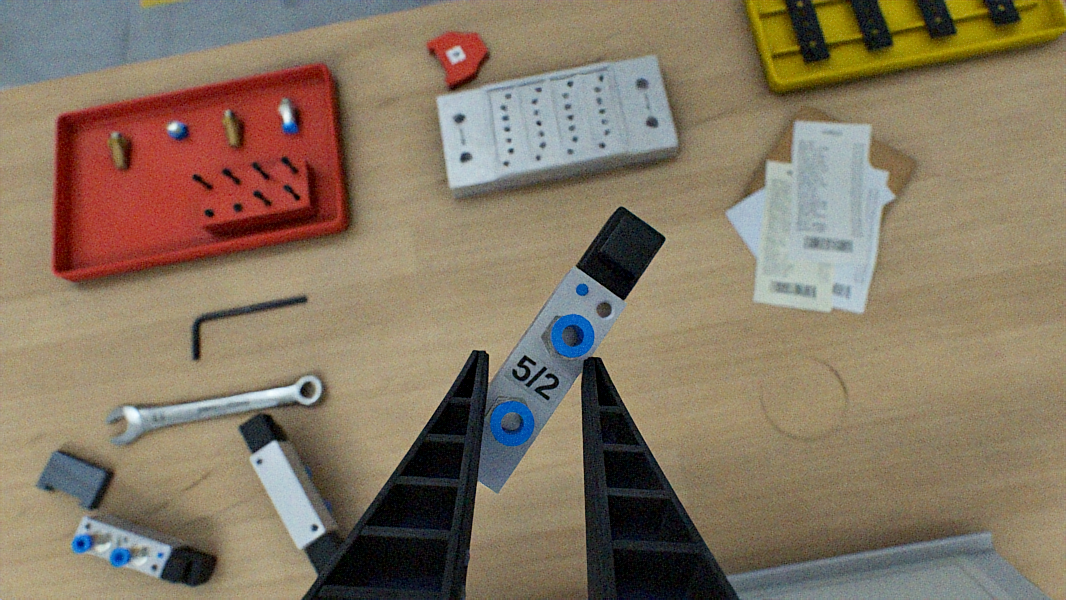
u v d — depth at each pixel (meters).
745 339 0.491
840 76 0.527
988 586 0.402
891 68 0.529
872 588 0.418
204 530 0.483
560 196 0.530
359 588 0.129
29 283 0.544
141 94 0.584
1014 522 0.446
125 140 0.559
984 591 0.398
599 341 0.206
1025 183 0.506
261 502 0.485
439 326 0.510
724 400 0.480
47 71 1.642
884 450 0.464
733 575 0.437
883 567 0.434
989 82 0.529
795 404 0.476
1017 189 0.505
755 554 0.453
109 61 1.636
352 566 0.141
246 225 0.535
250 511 0.484
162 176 0.558
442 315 0.512
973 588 0.402
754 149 0.529
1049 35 0.521
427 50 0.574
